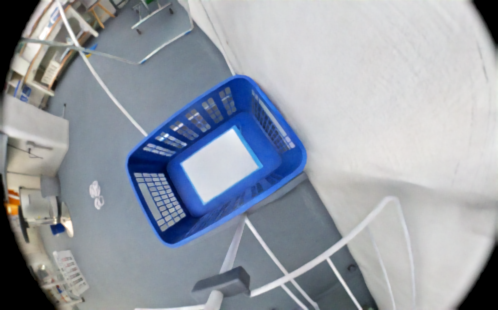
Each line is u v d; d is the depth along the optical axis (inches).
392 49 3.56
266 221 24.56
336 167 14.08
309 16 6.21
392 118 5.46
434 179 3.77
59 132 24.05
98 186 25.72
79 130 29.20
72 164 26.95
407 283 6.01
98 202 24.44
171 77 30.44
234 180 25.89
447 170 2.91
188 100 29.08
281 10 7.58
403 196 6.39
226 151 26.77
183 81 30.05
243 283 5.41
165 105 29.06
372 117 6.78
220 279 5.84
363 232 14.12
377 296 15.84
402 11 2.07
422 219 4.83
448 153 2.75
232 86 20.15
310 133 15.76
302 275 22.08
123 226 23.97
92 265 19.87
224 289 5.22
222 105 22.70
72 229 21.74
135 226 24.12
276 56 12.56
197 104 18.89
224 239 23.98
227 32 19.45
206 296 5.09
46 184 17.01
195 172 26.13
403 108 4.55
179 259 22.96
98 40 39.88
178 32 33.83
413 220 5.70
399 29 2.71
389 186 7.55
